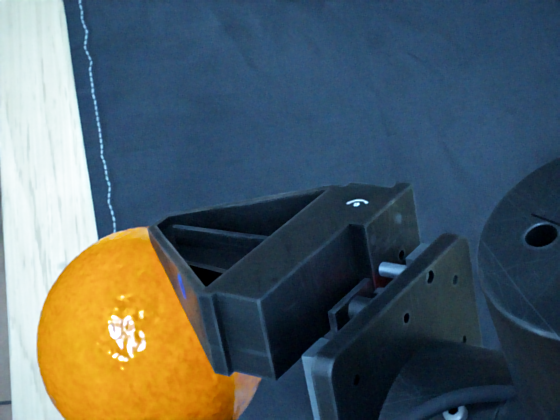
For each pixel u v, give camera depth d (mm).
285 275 369
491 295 292
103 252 460
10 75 703
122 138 691
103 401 446
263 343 366
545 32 709
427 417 350
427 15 711
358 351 362
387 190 404
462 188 683
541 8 713
